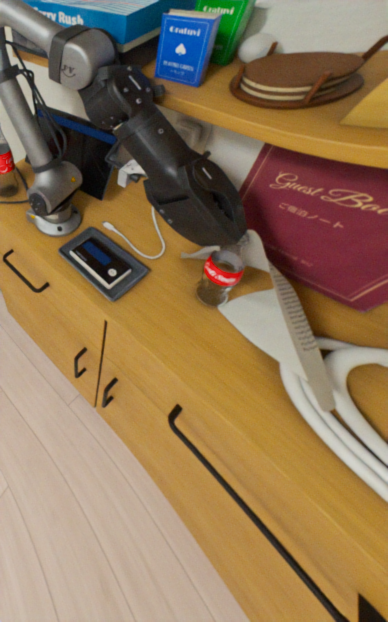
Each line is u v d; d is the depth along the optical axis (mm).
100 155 722
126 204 771
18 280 958
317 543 478
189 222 451
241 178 640
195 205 423
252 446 450
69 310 745
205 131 643
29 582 953
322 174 508
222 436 501
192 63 449
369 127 353
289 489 446
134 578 941
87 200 800
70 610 931
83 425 1124
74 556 960
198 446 583
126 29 453
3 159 768
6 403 1211
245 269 609
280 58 431
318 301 558
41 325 1015
